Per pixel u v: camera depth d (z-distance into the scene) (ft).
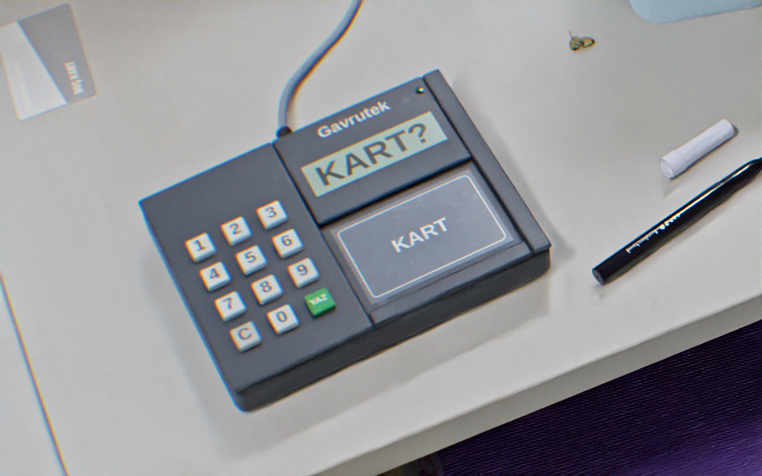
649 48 4.181
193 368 3.730
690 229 3.940
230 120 4.047
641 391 4.805
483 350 3.776
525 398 3.764
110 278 3.831
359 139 3.899
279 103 4.074
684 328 3.834
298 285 3.705
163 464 3.618
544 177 3.994
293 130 4.037
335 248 3.776
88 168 3.971
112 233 3.888
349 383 3.726
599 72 4.142
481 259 3.774
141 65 4.119
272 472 3.620
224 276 3.702
